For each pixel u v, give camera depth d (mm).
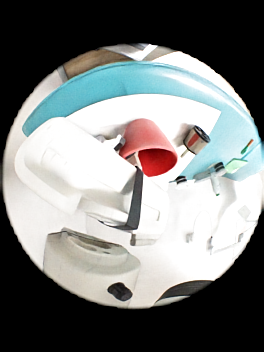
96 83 72
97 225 592
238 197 509
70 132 58
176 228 543
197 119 136
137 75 68
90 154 68
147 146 102
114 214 52
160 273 371
